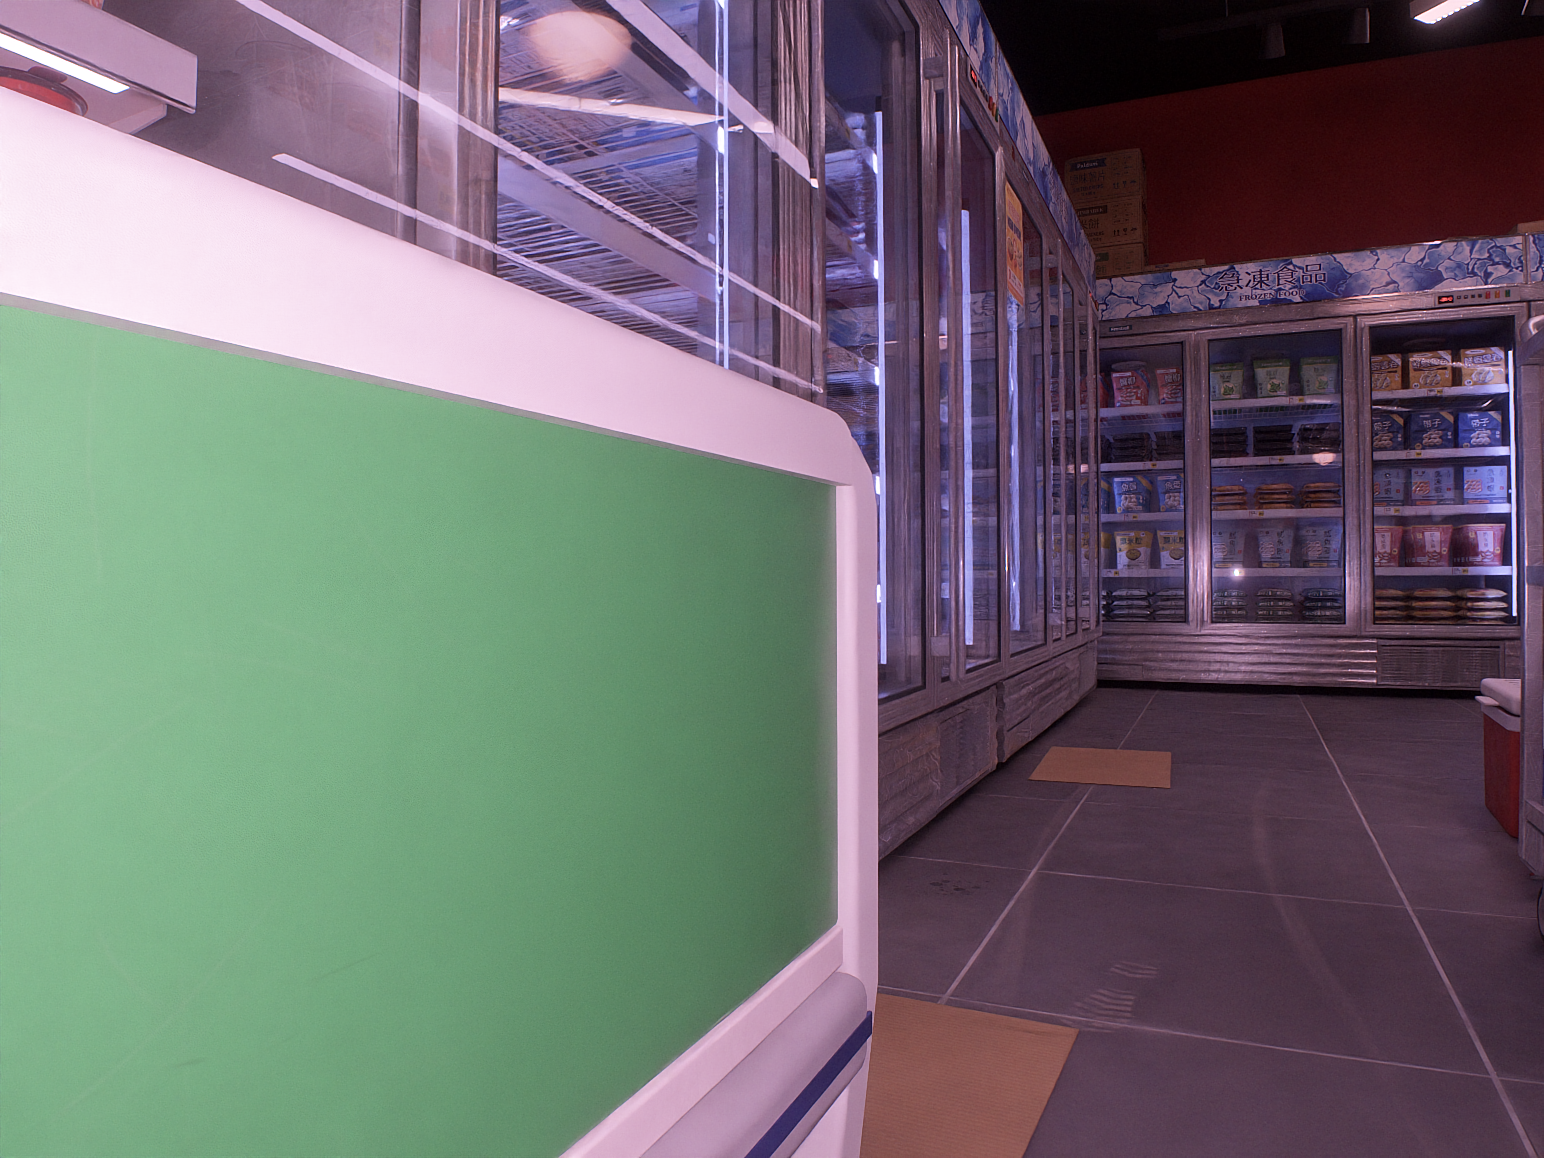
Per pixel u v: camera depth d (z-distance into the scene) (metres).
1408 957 1.377
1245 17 3.588
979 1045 1.141
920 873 1.837
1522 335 1.452
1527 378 1.400
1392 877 1.756
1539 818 1.328
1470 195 4.877
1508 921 1.505
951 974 1.361
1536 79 4.744
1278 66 5.149
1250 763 2.869
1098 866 1.865
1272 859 1.887
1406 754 2.963
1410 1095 1.001
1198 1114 0.983
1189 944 1.455
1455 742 3.157
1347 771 2.724
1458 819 2.156
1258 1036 1.151
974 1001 1.274
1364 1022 1.177
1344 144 5.119
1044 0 4.587
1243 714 3.892
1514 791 1.980
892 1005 1.255
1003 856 1.943
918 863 1.902
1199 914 1.586
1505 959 1.354
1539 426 1.394
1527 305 4.132
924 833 2.127
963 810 2.335
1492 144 4.832
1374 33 4.787
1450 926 1.494
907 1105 1.009
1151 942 1.467
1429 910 1.570
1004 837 2.087
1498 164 4.822
